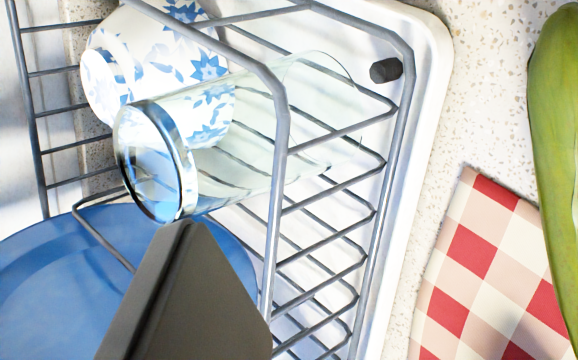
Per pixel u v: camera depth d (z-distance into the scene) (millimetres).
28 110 442
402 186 331
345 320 407
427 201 327
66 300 414
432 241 333
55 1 471
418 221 336
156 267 90
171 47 375
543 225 242
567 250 236
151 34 375
